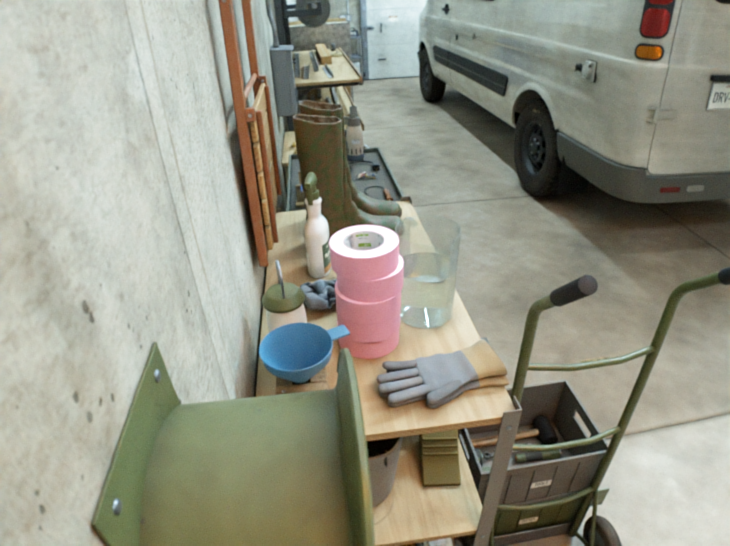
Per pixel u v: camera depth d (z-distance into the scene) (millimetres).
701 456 1688
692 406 1900
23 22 249
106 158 358
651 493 1586
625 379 2071
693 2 2087
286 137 2795
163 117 512
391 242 875
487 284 2786
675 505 1534
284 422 402
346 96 3843
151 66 481
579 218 3452
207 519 337
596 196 3774
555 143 3323
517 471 1265
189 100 634
